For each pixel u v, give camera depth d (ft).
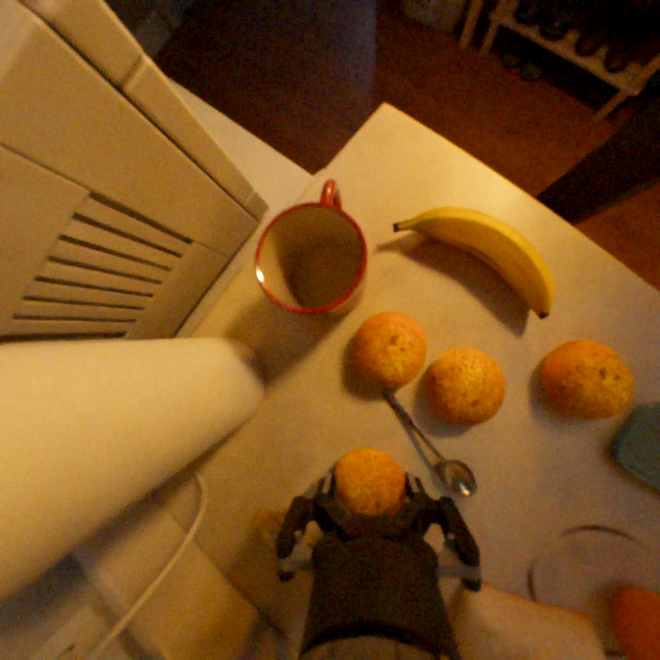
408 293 0.825
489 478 0.752
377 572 0.351
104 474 0.321
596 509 0.690
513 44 3.349
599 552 0.681
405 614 0.292
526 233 0.764
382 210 0.851
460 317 0.792
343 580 0.350
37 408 0.274
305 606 0.839
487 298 0.779
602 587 0.673
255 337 0.915
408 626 0.278
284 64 4.212
